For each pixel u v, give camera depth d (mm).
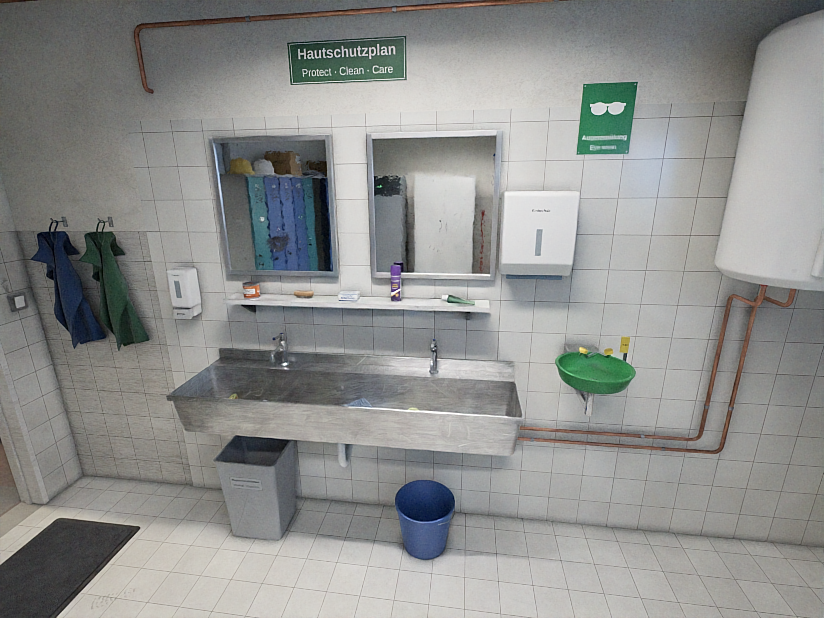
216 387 2135
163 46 1823
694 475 2038
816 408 1866
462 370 2032
